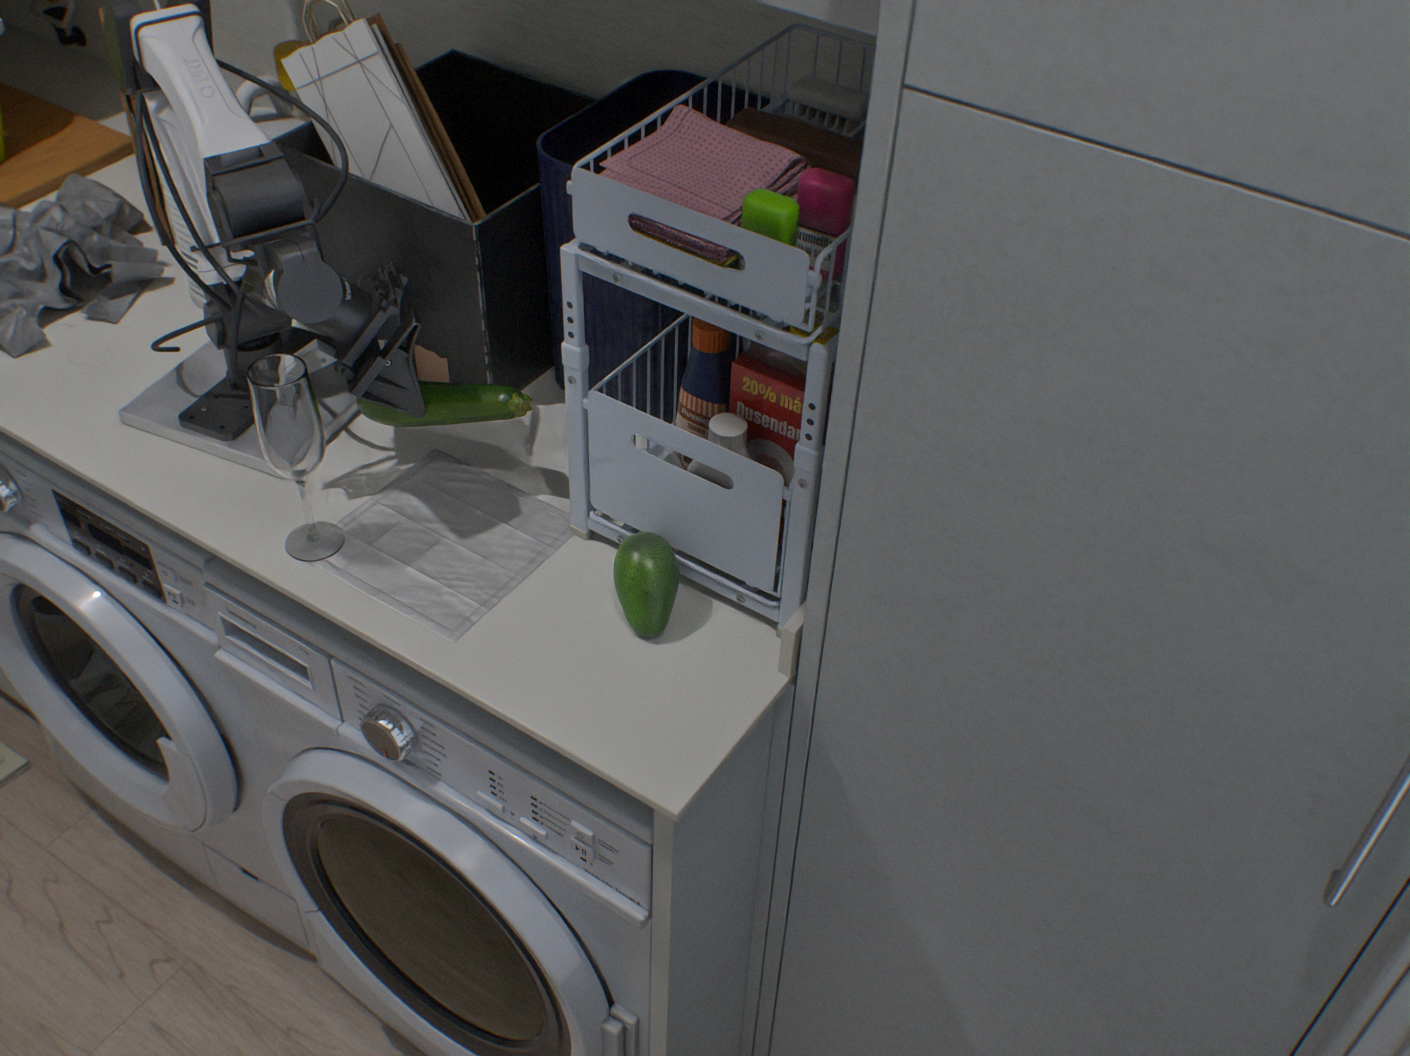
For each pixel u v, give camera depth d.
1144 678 1.030
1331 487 0.856
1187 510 0.925
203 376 1.562
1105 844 1.159
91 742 1.993
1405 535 0.845
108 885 2.154
